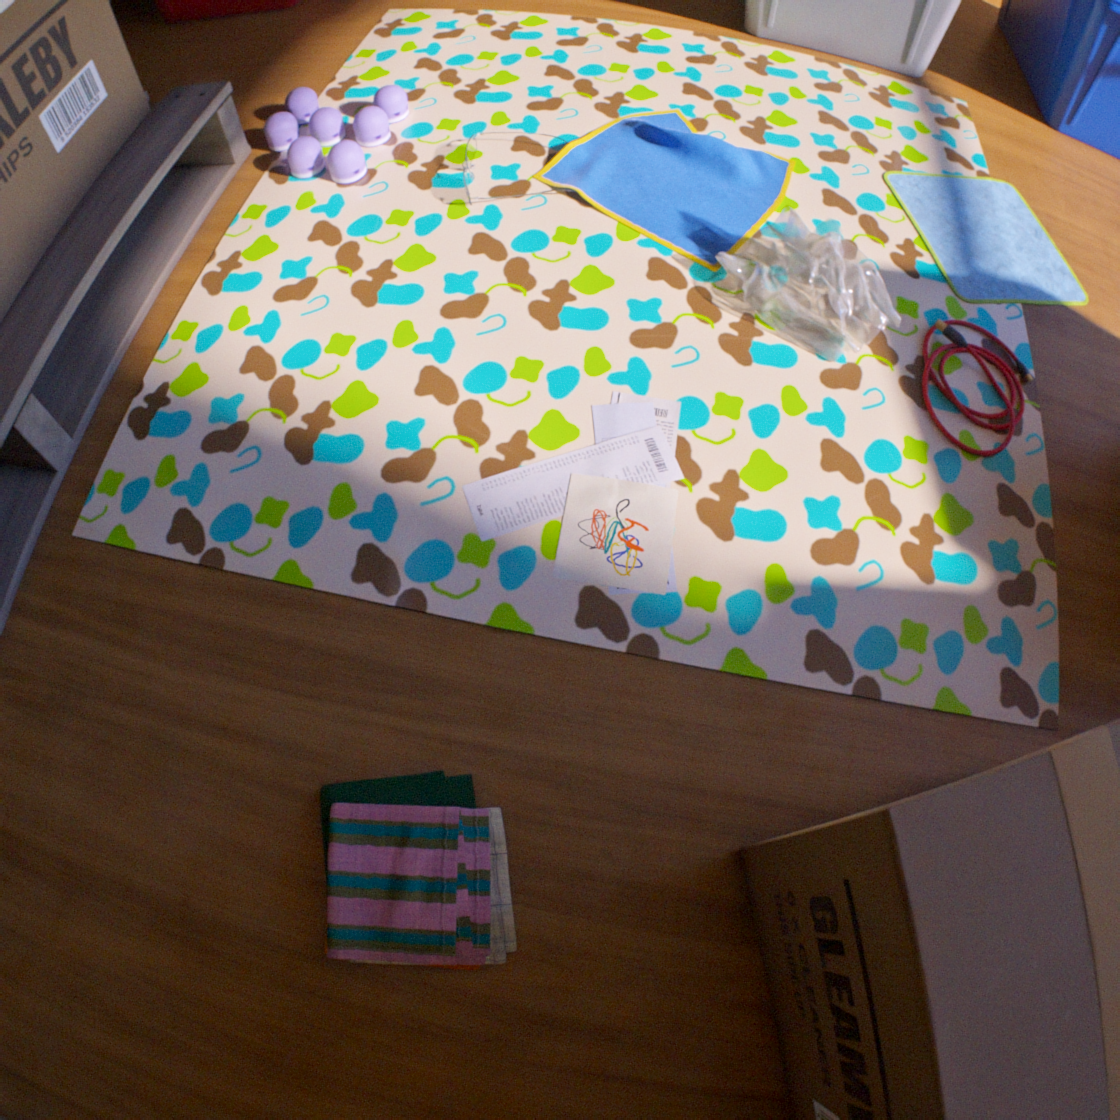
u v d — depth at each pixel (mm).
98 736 630
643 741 632
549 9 1054
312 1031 543
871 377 761
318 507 708
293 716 640
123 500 715
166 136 757
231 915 577
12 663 654
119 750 626
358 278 812
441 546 693
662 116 922
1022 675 643
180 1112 508
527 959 569
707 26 1037
